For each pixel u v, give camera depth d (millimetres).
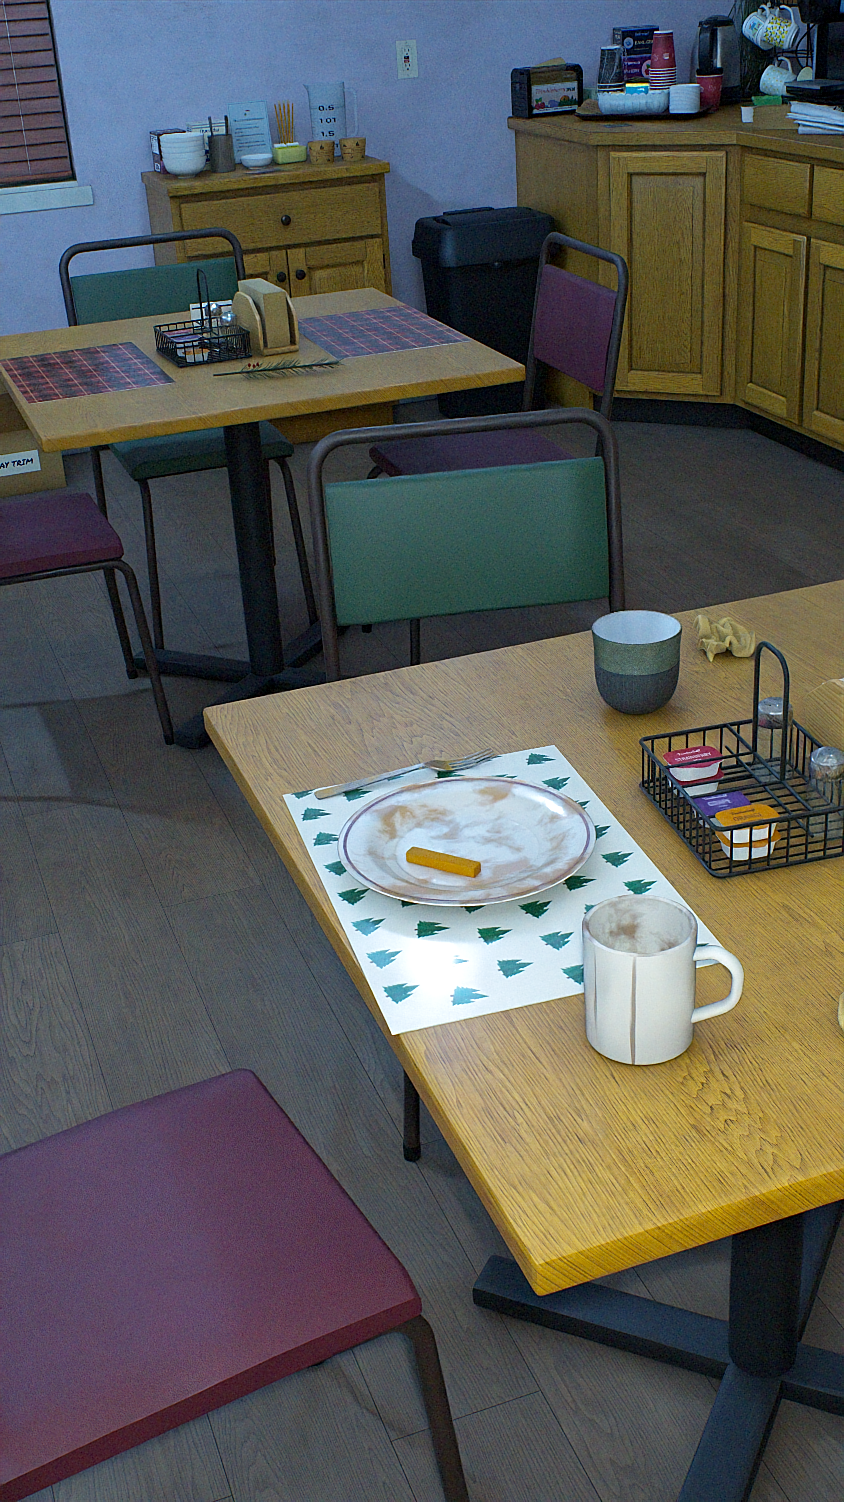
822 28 4843
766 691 1736
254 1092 1650
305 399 2959
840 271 4461
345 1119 2311
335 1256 1437
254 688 3565
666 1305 1915
